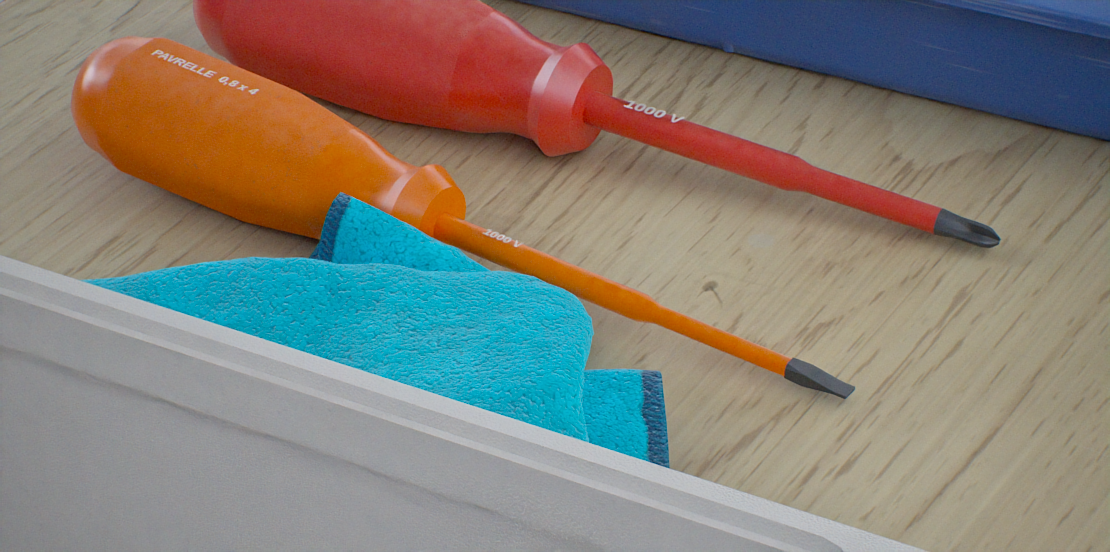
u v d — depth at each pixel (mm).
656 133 616
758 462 532
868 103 649
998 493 520
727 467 531
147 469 349
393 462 319
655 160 631
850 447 534
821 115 645
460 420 312
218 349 327
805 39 652
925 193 613
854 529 295
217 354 328
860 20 640
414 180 583
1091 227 598
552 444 307
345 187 589
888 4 633
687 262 593
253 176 596
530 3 696
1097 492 519
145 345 332
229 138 598
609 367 561
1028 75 624
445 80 627
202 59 615
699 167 627
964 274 585
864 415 543
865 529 513
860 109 646
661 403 527
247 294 543
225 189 600
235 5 647
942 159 625
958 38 628
